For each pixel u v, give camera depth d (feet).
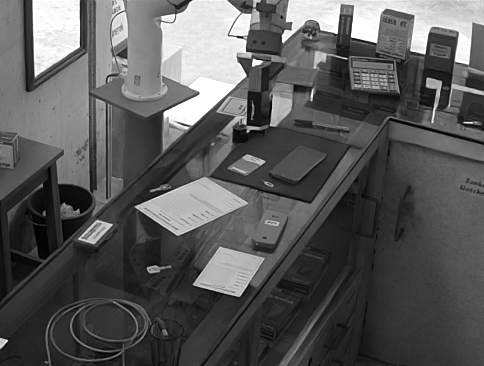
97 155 13.978
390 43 10.425
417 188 9.845
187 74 19.192
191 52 20.027
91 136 13.548
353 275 10.028
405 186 9.888
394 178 9.899
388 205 10.054
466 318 10.245
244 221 7.965
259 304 7.422
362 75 10.052
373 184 9.659
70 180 13.257
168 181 8.384
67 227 12.056
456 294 10.173
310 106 9.595
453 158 9.556
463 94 9.991
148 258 7.502
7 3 10.999
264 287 7.426
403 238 10.145
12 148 10.544
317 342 9.271
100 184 14.165
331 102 9.685
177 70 18.067
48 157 10.887
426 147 9.507
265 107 7.649
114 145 14.460
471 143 9.301
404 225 10.077
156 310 7.013
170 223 7.887
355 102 9.713
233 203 8.165
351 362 10.815
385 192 10.005
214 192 8.283
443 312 10.325
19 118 11.808
